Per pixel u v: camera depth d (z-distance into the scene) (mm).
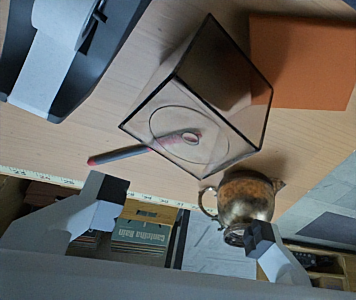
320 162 357
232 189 337
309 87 240
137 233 1600
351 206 2258
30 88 178
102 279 70
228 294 90
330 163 360
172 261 2030
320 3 195
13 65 177
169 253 1963
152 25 202
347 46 210
